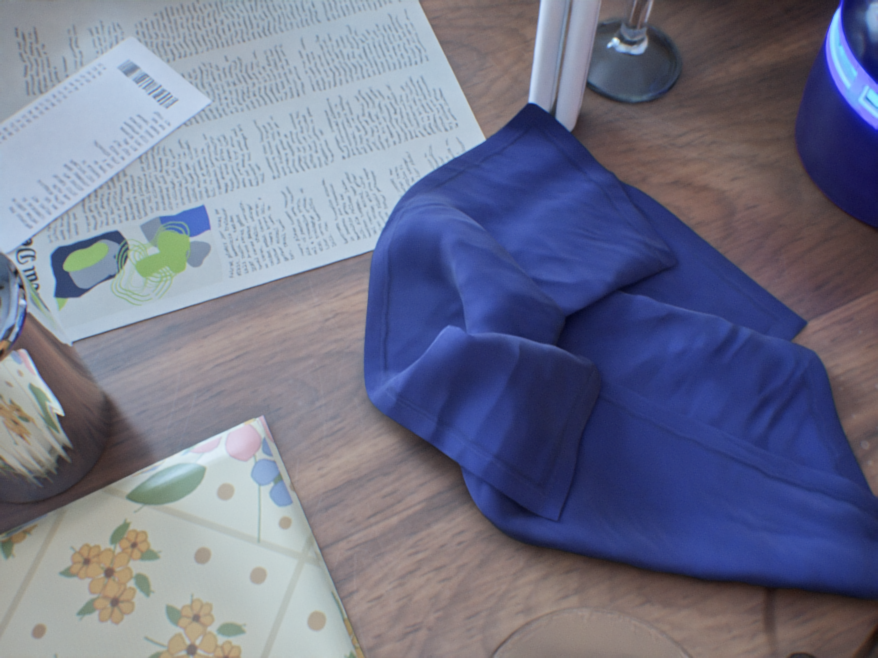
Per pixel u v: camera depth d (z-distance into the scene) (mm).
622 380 403
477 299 391
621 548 355
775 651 346
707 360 401
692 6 529
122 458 387
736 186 461
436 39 515
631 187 458
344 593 358
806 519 366
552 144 467
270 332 418
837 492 372
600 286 415
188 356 412
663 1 531
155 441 391
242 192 459
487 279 395
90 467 383
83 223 449
